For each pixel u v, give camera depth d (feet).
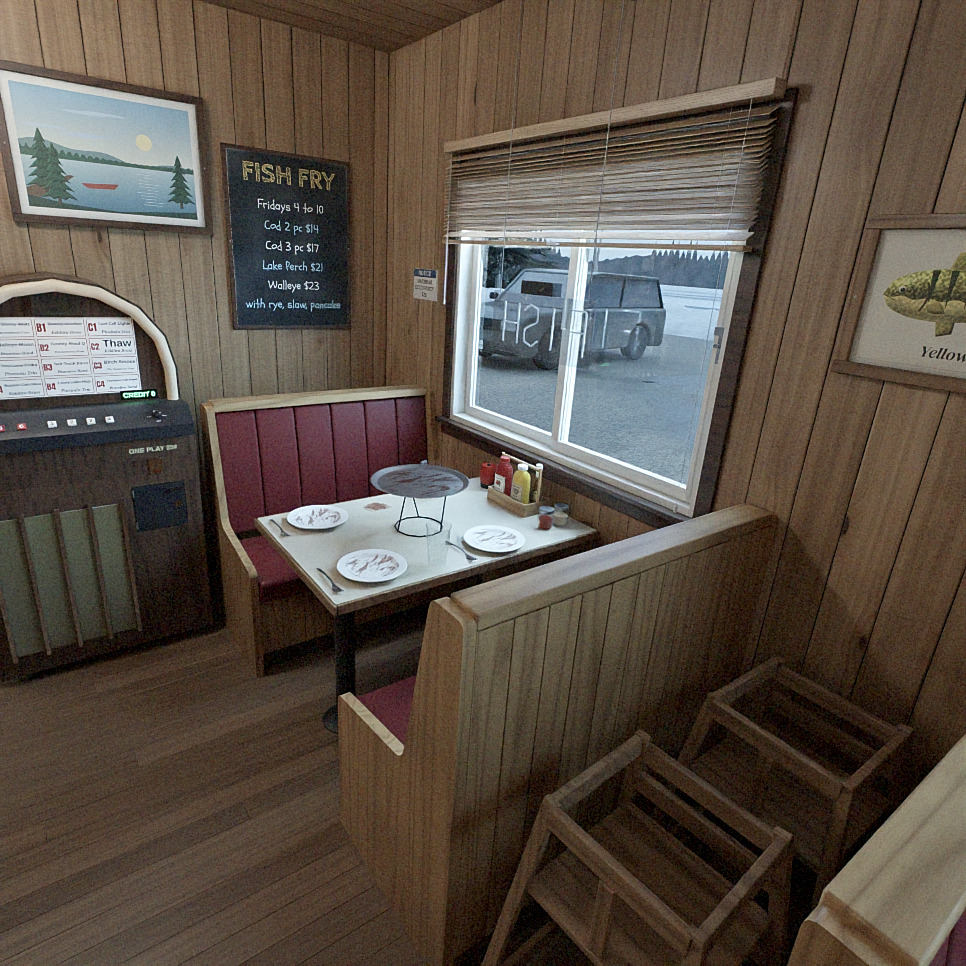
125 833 6.210
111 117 8.358
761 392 5.970
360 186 10.673
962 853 2.451
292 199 10.024
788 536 5.971
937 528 4.955
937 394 4.819
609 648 4.930
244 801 6.656
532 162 7.779
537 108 7.764
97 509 7.984
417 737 4.647
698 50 5.952
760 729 4.757
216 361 10.167
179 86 8.737
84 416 7.715
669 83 6.251
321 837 6.301
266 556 8.761
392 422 10.459
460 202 8.984
